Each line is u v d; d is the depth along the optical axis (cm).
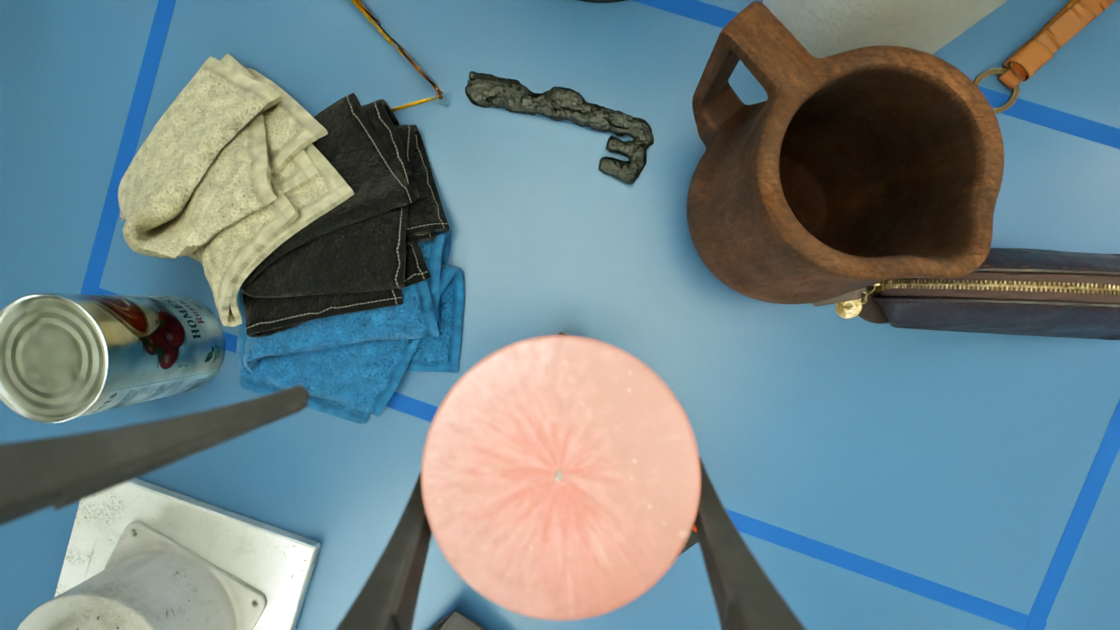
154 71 44.6
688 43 42.3
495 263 44.1
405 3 43.2
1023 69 40.3
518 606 12.9
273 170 39.3
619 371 13.4
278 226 37.7
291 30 43.8
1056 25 39.4
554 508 13.1
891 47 25.4
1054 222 41.7
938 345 42.7
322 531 46.2
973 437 43.0
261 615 45.8
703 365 43.7
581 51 42.8
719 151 33.8
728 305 43.4
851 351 43.1
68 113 45.2
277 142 40.1
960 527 43.5
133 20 44.4
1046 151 41.4
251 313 40.4
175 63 44.5
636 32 42.5
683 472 13.1
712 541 12.3
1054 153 41.4
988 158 24.9
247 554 45.5
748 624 10.3
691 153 42.8
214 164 39.1
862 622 44.3
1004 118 41.4
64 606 38.5
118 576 40.9
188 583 42.8
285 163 39.7
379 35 43.5
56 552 47.6
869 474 43.6
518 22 42.9
